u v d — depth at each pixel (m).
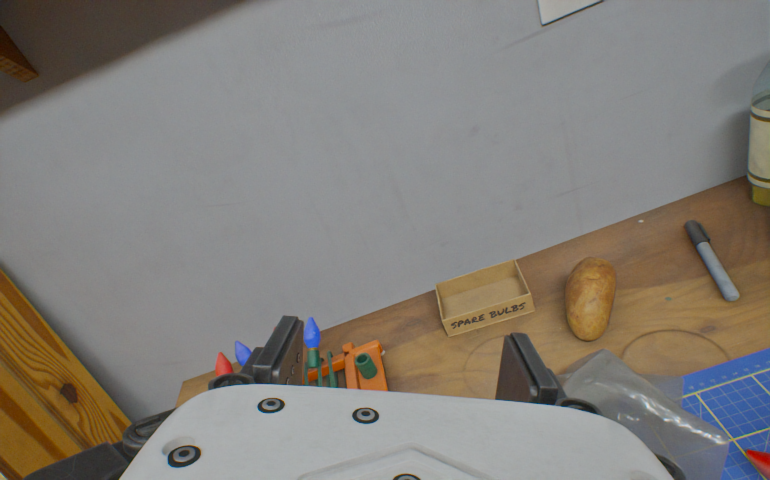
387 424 0.096
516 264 0.635
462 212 0.644
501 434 0.095
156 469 0.083
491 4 0.513
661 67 0.566
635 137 0.610
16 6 0.473
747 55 0.569
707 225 0.608
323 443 0.089
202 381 0.734
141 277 0.648
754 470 0.384
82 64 0.506
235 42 0.509
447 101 0.563
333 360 0.607
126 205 0.593
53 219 0.593
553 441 0.095
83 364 0.717
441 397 0.107
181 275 0.653
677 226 0.626
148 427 0.119
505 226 0.662
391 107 0.561
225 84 0.530
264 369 0.139
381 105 0.558
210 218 0.613
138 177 0.575
